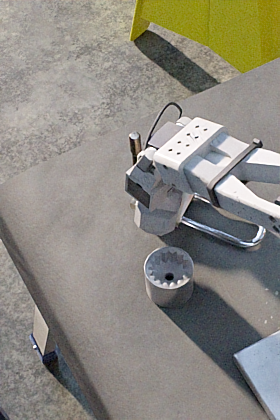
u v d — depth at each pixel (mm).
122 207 821
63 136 1802
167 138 632
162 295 738
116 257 791
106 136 868
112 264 788
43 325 1231
